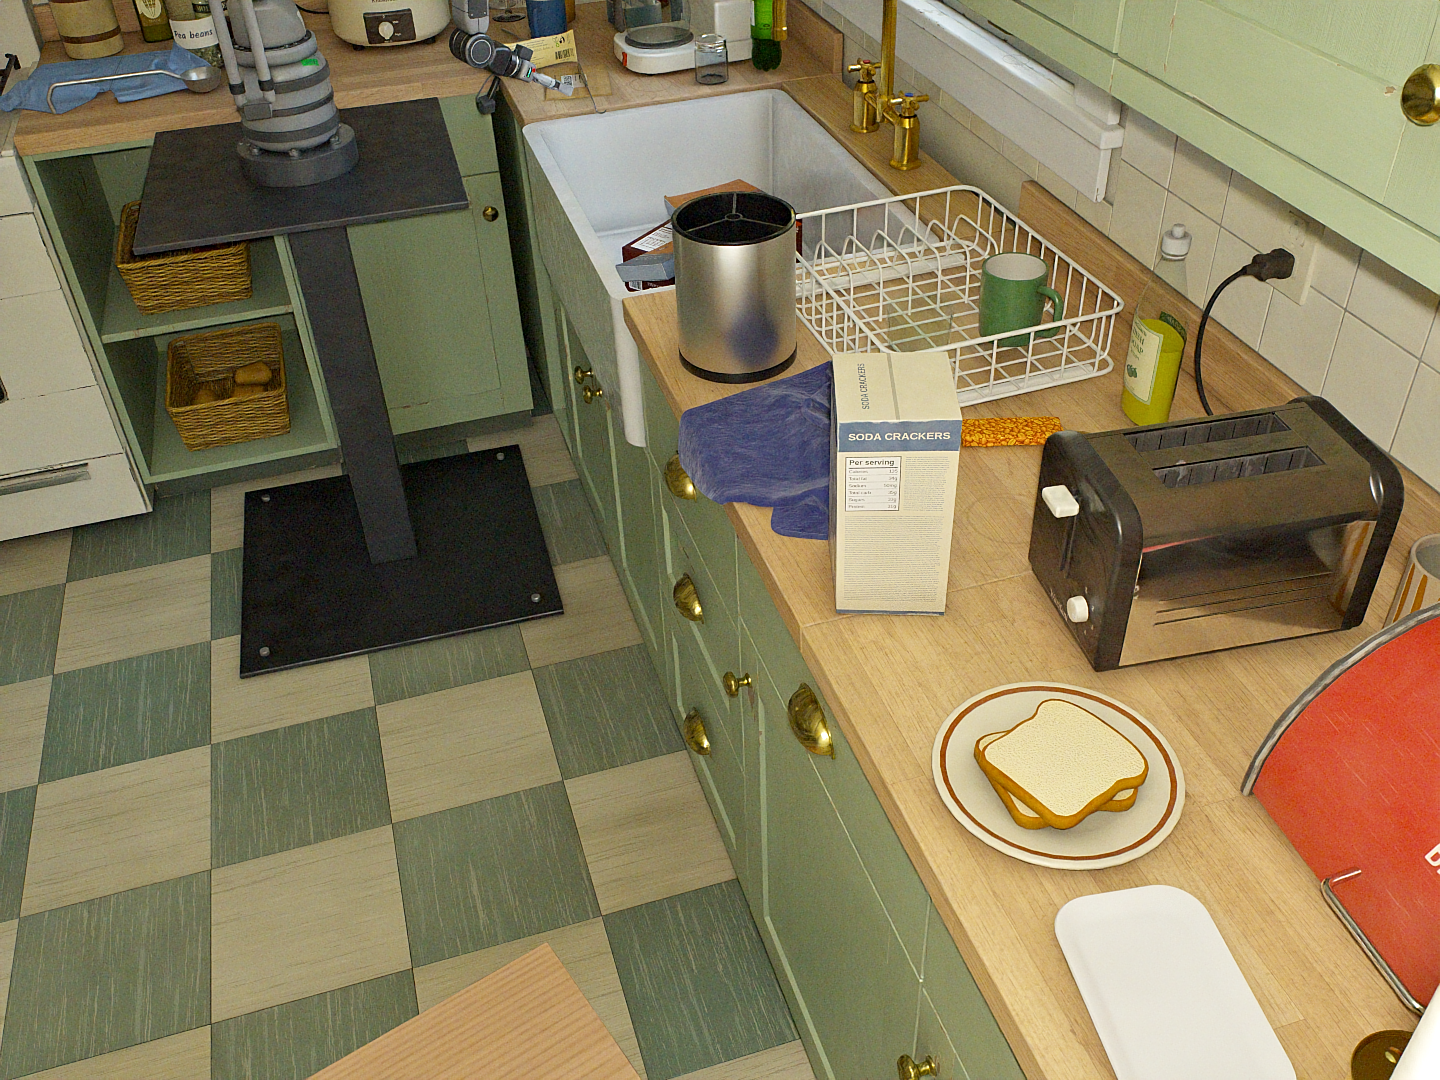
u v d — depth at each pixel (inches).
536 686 100.00
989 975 38.45
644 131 97.70
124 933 83.54
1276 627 47.68
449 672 101.57
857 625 50.60
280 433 120.32
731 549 62.55
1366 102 33.32
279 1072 75.55
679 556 77.84
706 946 81.17
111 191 123.82
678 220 63.62
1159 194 64.41
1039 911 39.99
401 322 115.12
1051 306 70.18
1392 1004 37.09
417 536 114.67
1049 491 46.41
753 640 62.12
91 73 107.29
